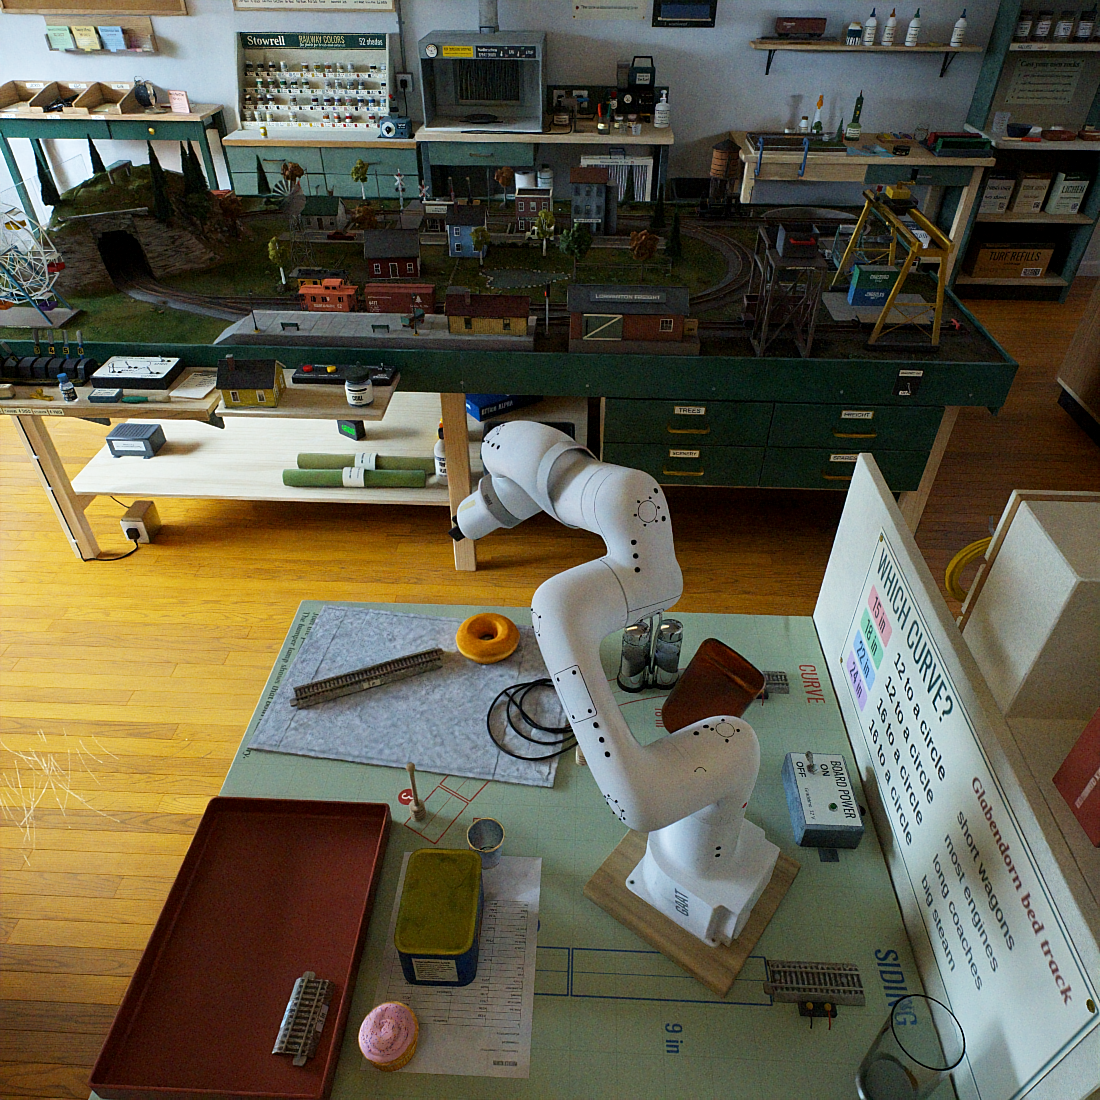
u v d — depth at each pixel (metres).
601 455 2.422
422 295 2.297
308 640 1.340
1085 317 3.574
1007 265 4.691
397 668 1.275
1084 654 0.747
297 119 4.552
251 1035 0.872
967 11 4.291
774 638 1.356
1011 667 0.793
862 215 2.442
